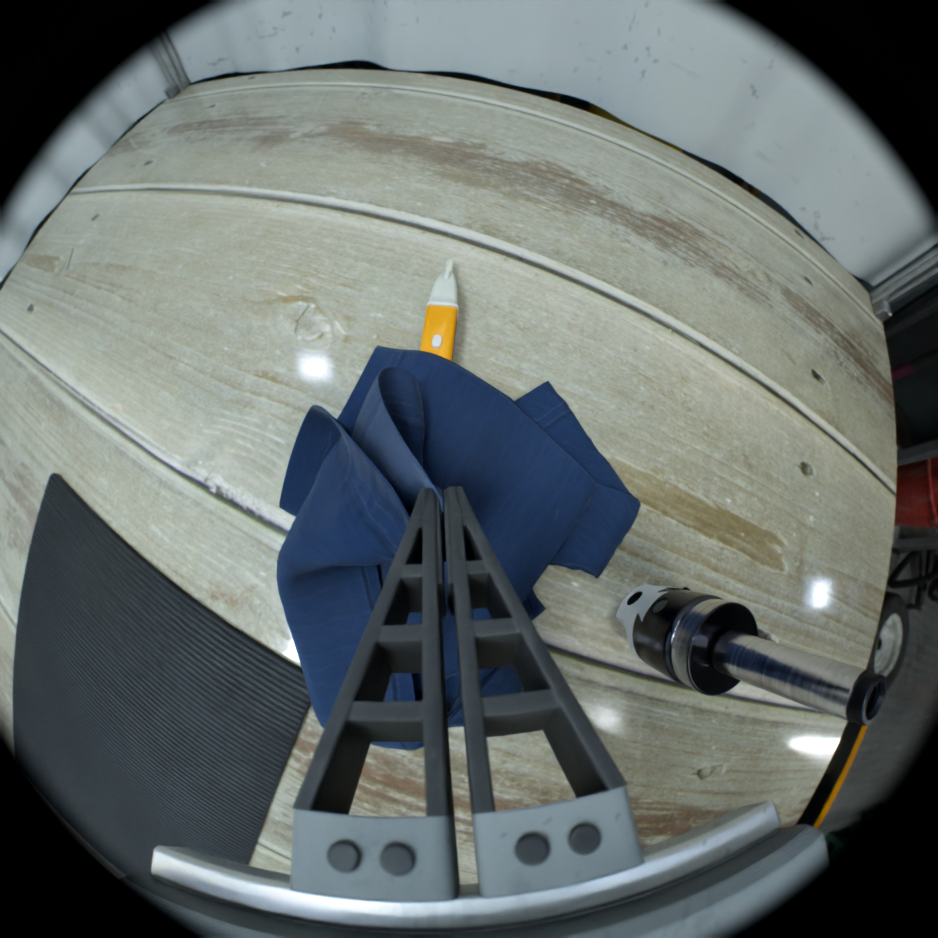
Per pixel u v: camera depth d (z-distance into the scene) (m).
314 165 0.226
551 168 0.234
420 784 0.155
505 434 0.172
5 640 0.141
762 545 0.187
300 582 0.142
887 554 0.191
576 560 0.166
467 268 0.209
